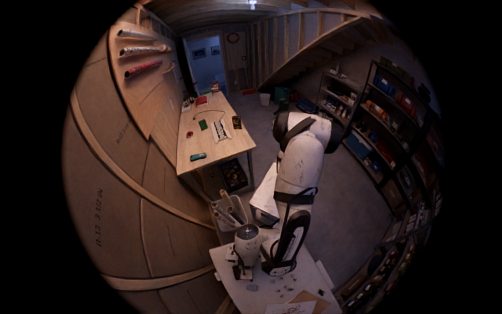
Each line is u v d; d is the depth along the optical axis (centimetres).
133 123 40.8
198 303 22.3
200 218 99.8
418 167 51.0
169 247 38.0
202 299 27.3
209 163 86.4
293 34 135.1
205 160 87.5
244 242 30.1
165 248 34.8
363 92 119.7
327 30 80.0
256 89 360.4
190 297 22.6
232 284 38.9
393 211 97.3
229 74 319.5
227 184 170.5
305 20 93.4
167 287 17.8
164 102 88.2
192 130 112.2
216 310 26.0
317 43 110.4
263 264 26.0
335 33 74.2
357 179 160.5
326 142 29.3
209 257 71.1
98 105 13.2
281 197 26.8
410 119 53.4
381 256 51.8
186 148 96.6
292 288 35.4
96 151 14.1
